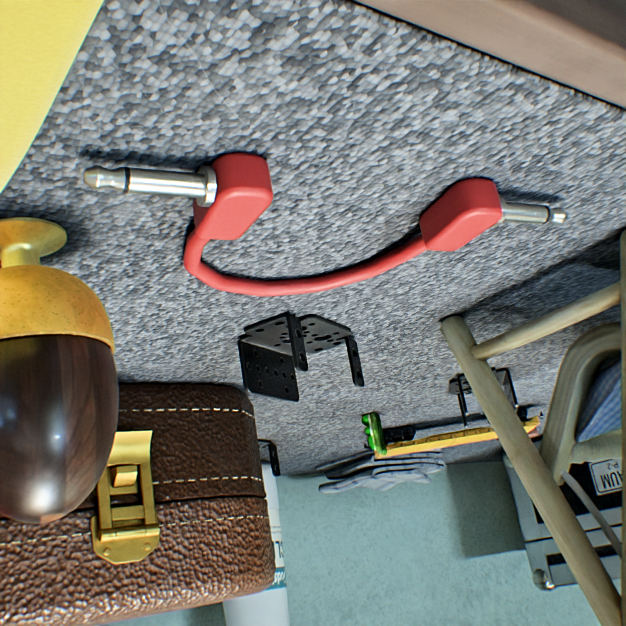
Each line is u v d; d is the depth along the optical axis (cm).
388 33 16.8
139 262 25.4
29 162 19.1
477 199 23.3
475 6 16.4
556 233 29.1
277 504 64.6
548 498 31.2
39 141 18.3
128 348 33.1
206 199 19.9
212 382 40.3
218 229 21.3
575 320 31.3
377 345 39.0
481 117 20.6
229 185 19.7
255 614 60.0
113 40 15.6
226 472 38.4
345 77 18.0
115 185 19.1
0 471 18.8
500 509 92.1
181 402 38.3
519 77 19.2
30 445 18.7
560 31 17.7
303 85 18.0
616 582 99.6
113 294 27.5
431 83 18.8
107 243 23.8
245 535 37.9
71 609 32.4
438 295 33.4
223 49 16.4
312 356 38.9
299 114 19.1
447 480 88.8
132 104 17.6
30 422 18.8
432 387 50.1
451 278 31.7
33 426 18.8
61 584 32.4
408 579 80.4
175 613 64.9
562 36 17.9
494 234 28.2
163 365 36.2
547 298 36.5
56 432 19.0
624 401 29.0
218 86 17.5
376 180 22.9
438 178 23.4
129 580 33.8
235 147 20.0
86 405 19.6
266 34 16.2
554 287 35.1
